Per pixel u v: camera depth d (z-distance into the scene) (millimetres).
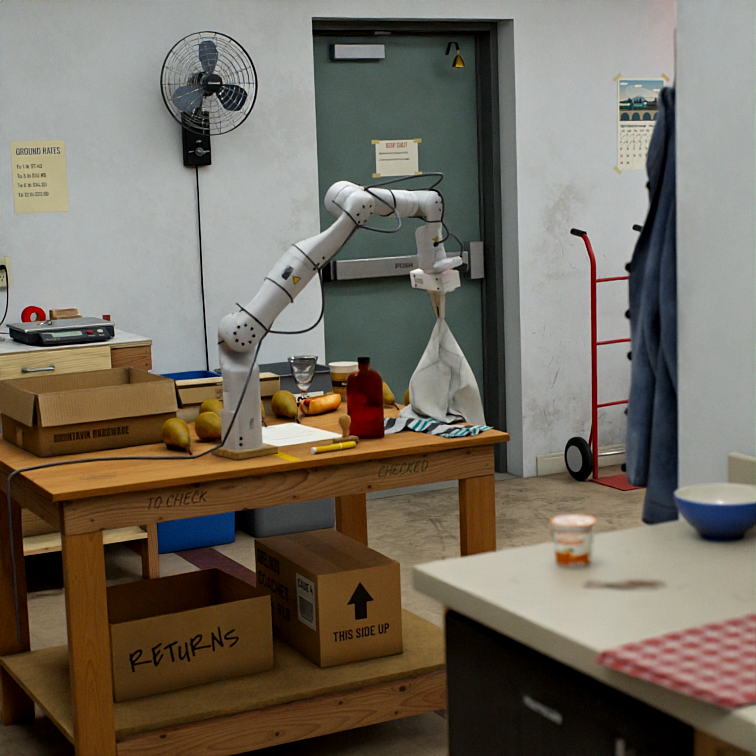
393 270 7065
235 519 6487
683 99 2643
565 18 7118
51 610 5392
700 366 2671
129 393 3989
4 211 6048
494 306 7303
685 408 2719
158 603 4264
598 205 7317
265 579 4390
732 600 2113
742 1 2489
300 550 4298
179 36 6291
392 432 4076
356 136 6984
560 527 2291
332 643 4076
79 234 6194
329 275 6945
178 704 3839
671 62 7417
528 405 7262
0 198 6035
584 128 7233
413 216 4119
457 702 2321
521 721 2160
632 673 1834
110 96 6189
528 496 6898
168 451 3932
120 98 6209
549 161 7165
